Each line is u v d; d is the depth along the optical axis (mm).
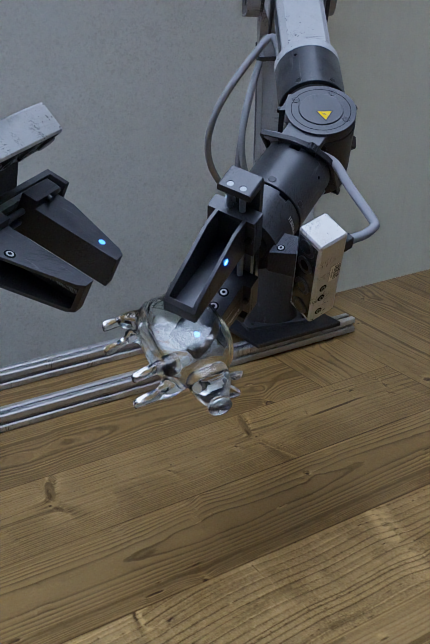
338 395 945
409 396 944
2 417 858
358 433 870
